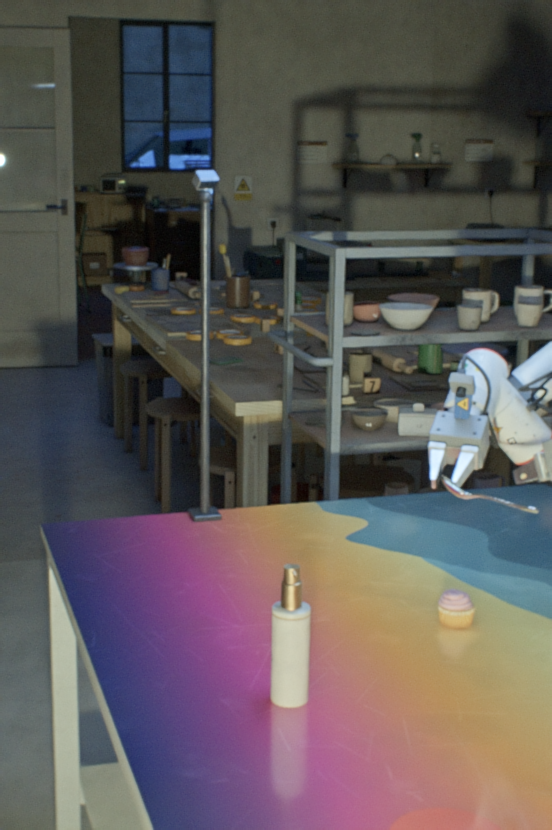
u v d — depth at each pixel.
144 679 1.886
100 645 2.004
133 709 1.792
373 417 3.506
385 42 8.349
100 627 2.073
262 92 8.200
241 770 1.630
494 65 8.602
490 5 8.495
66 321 8.036
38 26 7.716
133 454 6.076
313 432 3.520
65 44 7.637
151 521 2.610
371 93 8.404
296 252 8.192
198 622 2.099
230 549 2.450
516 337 3.430
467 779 1.616
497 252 3.331
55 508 5.241
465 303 3.571
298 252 8.196
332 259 3.237
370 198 8.576
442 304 8.911
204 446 2.597
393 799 1.567
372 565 2.374
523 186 8.875
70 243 7.925
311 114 8.324
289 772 1.627
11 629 4.021
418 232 3.721
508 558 2.422
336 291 3.229
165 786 1.589
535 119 8.778
